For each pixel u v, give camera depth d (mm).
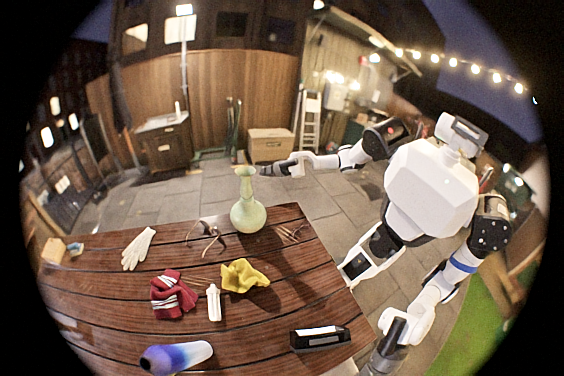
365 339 309
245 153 2873
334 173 2660
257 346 296
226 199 1828
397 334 159
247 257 558
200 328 303
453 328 498
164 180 1947
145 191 1691
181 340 249
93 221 1009
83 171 1002
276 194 2017
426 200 253
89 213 1058
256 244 602
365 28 1223
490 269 850
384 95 3057
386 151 365
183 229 591
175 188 1846
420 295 255
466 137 143
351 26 1473
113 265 337
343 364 366
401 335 163
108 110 1218
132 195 1573
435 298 217
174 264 455
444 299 213
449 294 205
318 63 2149
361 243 569
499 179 1487
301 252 596
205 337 284
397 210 357
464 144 159
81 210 926
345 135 3482
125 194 1552
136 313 249
